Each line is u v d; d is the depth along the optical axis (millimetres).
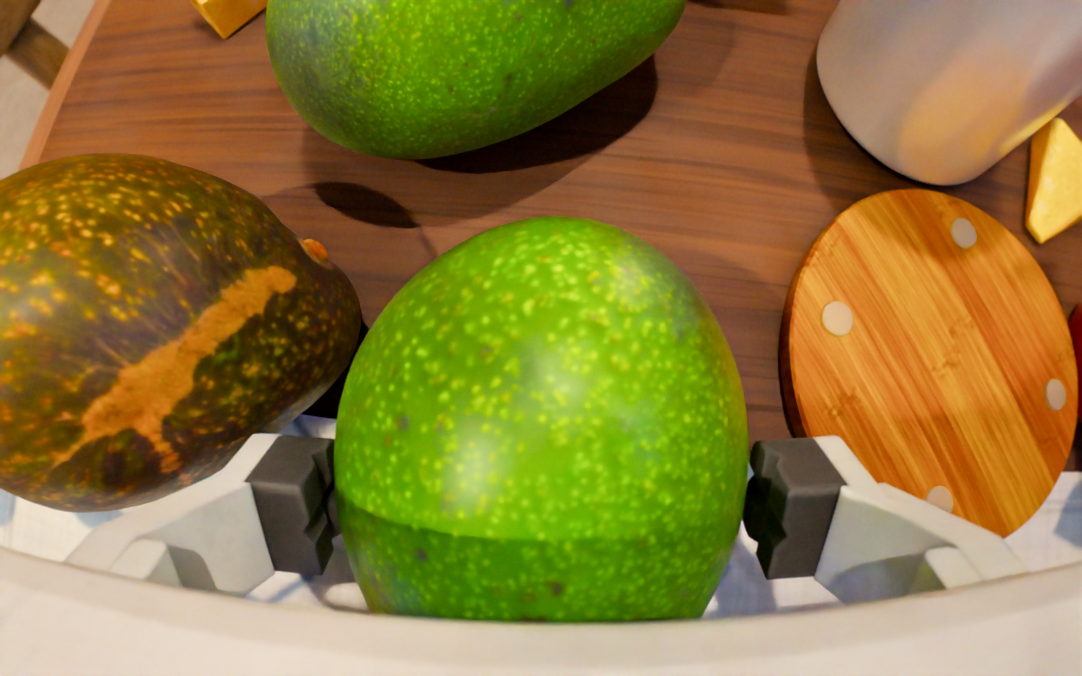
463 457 70
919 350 132
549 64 113
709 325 83
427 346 76
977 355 130
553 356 71
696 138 157
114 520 69
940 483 123
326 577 132
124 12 184
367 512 77
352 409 82
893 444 126
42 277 75
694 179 154
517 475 68
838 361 132
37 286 74
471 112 117
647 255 84
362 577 83
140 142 167
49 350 74
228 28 172
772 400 139
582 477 68
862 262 138
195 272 92
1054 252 143
